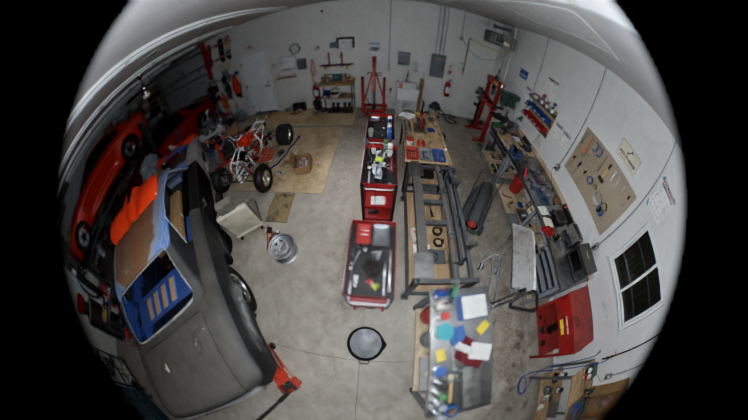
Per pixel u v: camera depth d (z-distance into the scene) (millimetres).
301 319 2084
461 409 855
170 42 897
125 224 949
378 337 1984
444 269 2292
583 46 708
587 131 1404
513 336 1812
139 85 1770
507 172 3387
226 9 1023
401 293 2305
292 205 3138
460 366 1114
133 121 1913
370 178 2350
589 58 884
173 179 2125
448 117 4962
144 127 2260
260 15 2602
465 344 1227
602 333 722
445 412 821
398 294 2315
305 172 3541
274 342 1860
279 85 4638
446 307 1308
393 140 2731
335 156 3875
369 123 3123
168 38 617
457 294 1504
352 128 4513
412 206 2877
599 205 1297
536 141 2671
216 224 2194
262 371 969
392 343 1939
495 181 3231
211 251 1526
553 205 2040
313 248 2688
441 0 1831
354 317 2136
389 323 2092
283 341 1884
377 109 4797
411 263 2353
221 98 4618
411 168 2503
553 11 471
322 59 4095
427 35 3423
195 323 979
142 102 3476
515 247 1695
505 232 2820
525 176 2366
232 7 1060
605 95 877
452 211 2178
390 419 1308
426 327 1882
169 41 833
